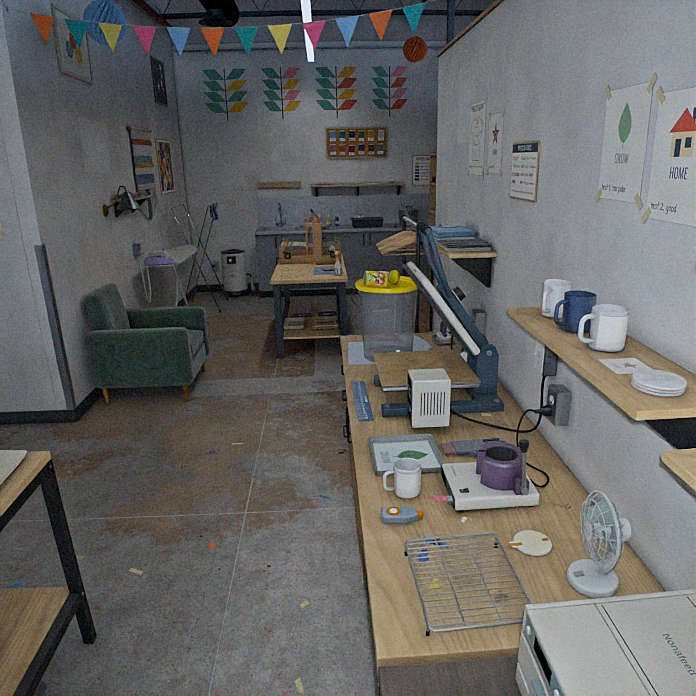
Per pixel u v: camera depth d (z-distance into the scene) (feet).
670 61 3.802
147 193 18.755
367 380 8.300
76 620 7.221
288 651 6.752
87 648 6.783
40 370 12.543
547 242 6.199
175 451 11.609
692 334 3.743
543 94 6.084
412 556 4.590
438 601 4.103
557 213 5.892
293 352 17.500
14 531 9.043
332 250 19.057
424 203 25.315
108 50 15.614
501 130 7.569
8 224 11.441
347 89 23.536
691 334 3.753
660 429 3.516
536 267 6.560
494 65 7.727
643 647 2.912
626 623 3.077
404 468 5.545
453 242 8.423
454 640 3.753
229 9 16.547
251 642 6.889
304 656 6.677
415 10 10.784
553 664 2.841
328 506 9.669
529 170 6.577
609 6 4.564
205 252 23.492
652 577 4.251
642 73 4.159
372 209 25.262
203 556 8.460
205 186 24.492
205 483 10.425
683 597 3.241
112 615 7.314
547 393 6.376
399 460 5.491
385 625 3.897
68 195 12.971
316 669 6.495
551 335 4.606
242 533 8.989
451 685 3.416
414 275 7.023
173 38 10.674
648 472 4.340
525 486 5.024
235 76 23.088
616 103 4.562
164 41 21.526
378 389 7.968
